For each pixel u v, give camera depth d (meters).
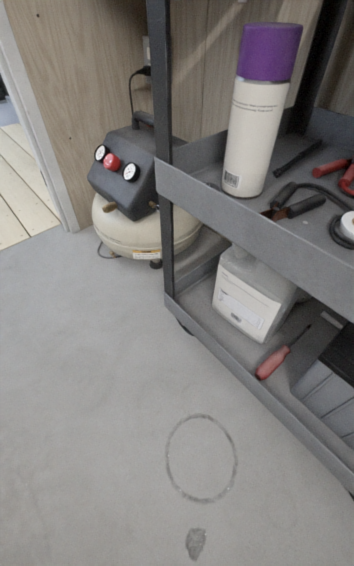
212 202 0.332
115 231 0.781
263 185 0.402
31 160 1.518
